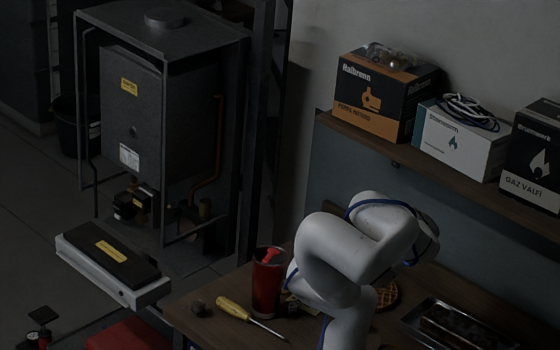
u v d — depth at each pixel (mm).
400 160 2211
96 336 3045
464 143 2135
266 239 4240
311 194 2788
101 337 3043
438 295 2524
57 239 2800
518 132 2013
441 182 2145
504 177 2076
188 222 2751
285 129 2777
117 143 2667
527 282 2331
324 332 2120
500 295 2405
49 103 4779
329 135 2655
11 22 4620
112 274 2661
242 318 2353
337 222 1759
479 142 2100
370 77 2241
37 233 4140
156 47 2362
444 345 2342
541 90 2130
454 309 2433
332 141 2654
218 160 2710
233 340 2298
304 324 2373
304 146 2742
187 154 2622
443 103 2220
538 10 2070
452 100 2239
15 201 4335
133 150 2621
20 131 4903
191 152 2631
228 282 2496
